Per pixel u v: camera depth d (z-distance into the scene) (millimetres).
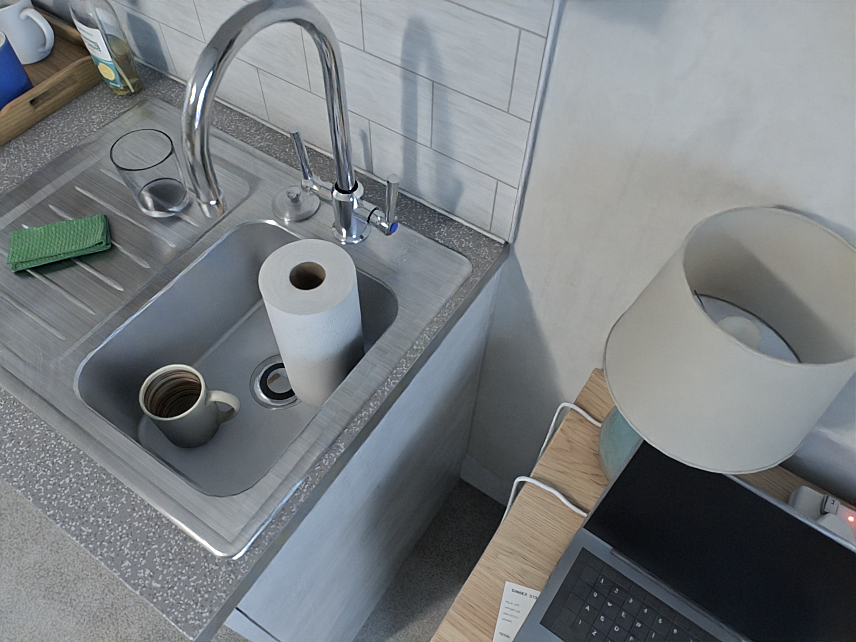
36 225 871
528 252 866
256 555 631
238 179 928
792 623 666
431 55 710
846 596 608
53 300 802
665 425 589
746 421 538
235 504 656
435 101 756
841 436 774
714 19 523
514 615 742
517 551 783
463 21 654
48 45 1025
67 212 886
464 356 990
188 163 553
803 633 665
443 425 1110
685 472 642
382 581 1359
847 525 749
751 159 590
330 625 1114
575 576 755
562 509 813
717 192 635
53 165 926
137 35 1027
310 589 877
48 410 710
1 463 679
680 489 658
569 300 888
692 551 695
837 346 595
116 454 684
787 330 671
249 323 963
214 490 819
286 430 867
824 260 579
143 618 1418
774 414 526
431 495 1361
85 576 1465
